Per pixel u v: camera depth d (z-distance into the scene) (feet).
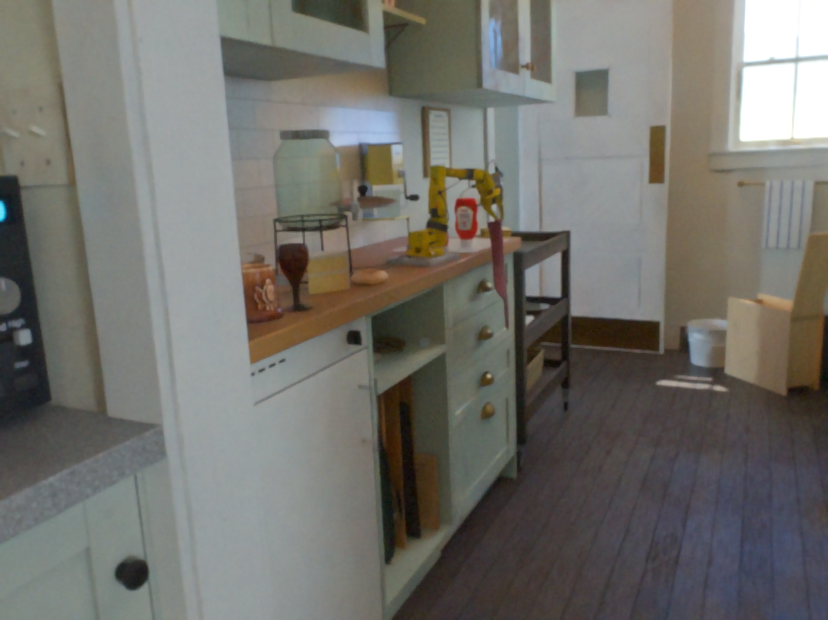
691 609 6.079
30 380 2.710
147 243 2.506
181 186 2.614
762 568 6.620
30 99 2.662
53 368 2.942
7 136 2.760
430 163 9.345
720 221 13.181
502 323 8.040
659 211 13.058
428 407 6.733
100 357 2.711
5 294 2.541
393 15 7.236
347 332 4.917
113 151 2.468
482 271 7.299
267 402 4.145
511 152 14.679
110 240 2.561
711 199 13.175
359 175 7.740
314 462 4.627
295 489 4.446
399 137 8.612
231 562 2.973
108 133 2.462
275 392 4.213
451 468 6.787
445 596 6.413
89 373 2.847
